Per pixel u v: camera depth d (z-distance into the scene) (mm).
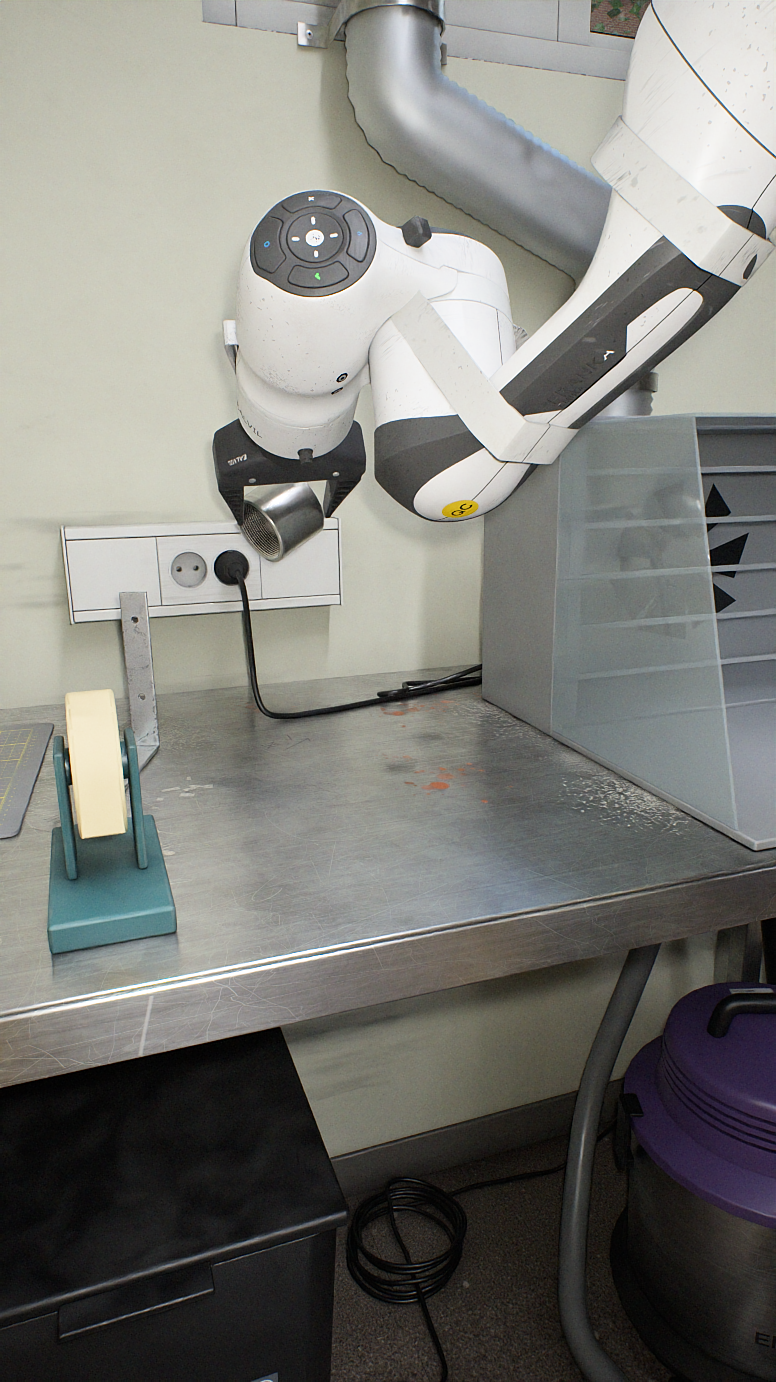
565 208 958
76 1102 758
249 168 947
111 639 1018
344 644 1113
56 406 941
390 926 515
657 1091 1053
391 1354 1085
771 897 598
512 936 534
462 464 518
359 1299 1157
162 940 504
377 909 535
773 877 594
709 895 579
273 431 616
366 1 856
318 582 1030
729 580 1075
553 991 1362
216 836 644
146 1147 707
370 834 643
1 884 575
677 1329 1017
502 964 537
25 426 936
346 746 843
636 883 562
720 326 1180
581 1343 1059
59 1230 631
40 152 882
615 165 410
